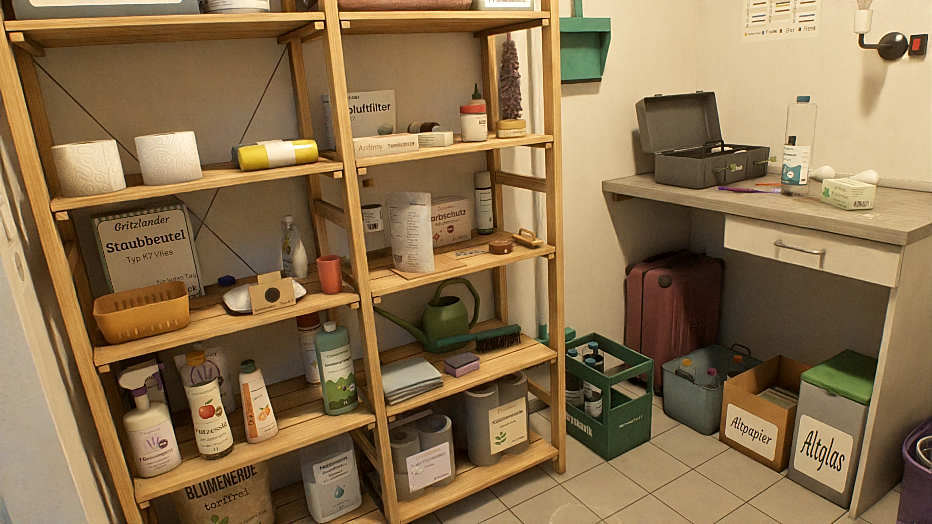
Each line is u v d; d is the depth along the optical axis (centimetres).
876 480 164.4
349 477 165.3
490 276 205.4
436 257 164.8
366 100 156.4
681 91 233.0
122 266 135.8
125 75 136.2
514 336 185.6
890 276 140.3
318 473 159.3
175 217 139.8
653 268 226.7
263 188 159.0
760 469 188.0
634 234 237.9
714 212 242.1
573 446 207.9
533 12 147.1
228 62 147.1
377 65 167.2
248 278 158.9
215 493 151.4
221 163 147.9
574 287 227.5
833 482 168.9
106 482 134.4
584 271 228.3
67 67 129.8
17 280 89.0
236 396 165.2
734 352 226.5
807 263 158.6
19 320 86.0
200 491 149.7
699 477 186.8
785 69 202.9
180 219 140.5
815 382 168.0
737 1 212.8
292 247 153.8
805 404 172.3
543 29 153.5
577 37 196.6
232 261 159.2
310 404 158.6
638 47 216.0
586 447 206.8
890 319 143.9
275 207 161.9
